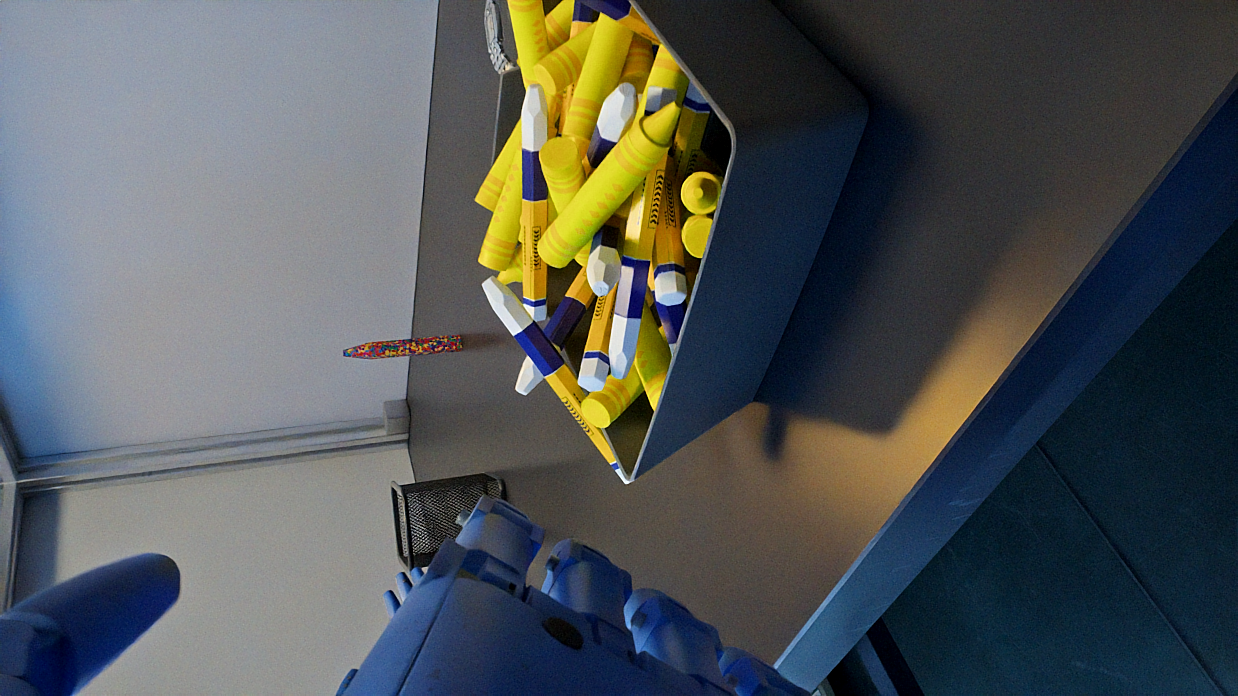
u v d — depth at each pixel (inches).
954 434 11.98
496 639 3.94
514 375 31.90
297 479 53.21
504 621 4.20
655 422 13.89
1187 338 41.71
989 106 10.91
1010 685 53.89
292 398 51.99
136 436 50.15
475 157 34.14
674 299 14.16
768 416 16.30
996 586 54.19
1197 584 42.38
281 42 36.42
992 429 12.13
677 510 20.28
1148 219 9.48
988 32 10.82
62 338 43.63
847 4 13.19
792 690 6.69
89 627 4.70
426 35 38.23
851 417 14.02
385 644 3.98
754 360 15.31
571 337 17.65
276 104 38.32
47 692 4.49
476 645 3.81
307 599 48.31
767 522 16.68
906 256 12.52
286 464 53.74
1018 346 10.84
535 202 16.40
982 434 12.14
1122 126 9.31
